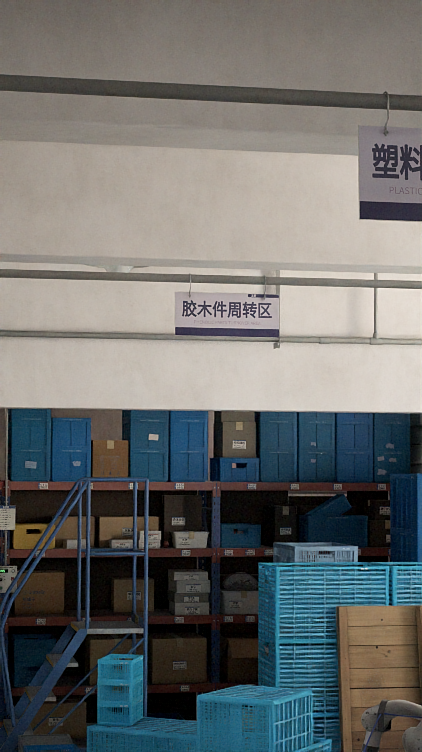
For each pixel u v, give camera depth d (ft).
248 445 38.328
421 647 31.180
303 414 38.564
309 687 31.213
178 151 21.731
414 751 13.426
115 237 21.498
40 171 21.361
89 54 13.405
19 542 37.082
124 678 29.185
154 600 39.437
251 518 40.016
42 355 29.160
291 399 29.985
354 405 30.207
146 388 29.483
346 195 22.139
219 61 13.612
